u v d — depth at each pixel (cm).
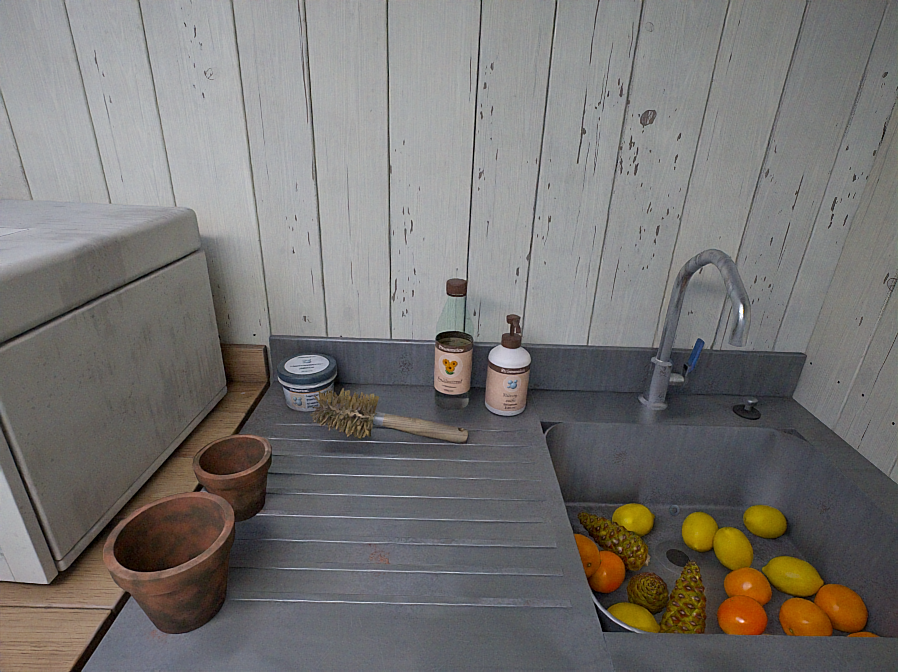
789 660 47.9
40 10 70.8
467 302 89.1
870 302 79.2
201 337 76.9
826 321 88.2
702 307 89.6
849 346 83.0
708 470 88.1
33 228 57.3
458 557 57.7
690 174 80.4
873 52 73.3
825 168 79.9
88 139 77.8
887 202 76.7
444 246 84.9
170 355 69.1
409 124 77.1
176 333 70.2
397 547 58.7
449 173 80.1
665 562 79.0
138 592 42.8
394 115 76.6
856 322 81.7
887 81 74.8
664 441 86.0
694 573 66.2
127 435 61.0
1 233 54.6
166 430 69.1
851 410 82.1
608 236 84.3
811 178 80.5
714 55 73.4
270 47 72.8
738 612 65.8
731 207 82.4
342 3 70.6
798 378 93.7
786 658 48.0
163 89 75.0
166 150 78.7
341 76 74.4
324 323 90.7
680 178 80.5
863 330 80.3
